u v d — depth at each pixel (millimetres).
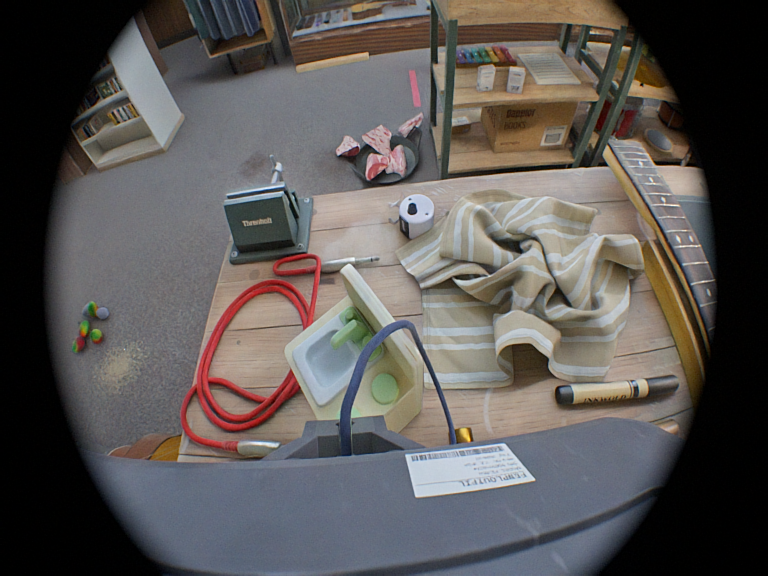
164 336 1415
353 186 1764
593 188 384
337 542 51
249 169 1976
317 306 346
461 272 318
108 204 2058
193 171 2068
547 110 1411
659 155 1495
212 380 310
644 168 336
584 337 274
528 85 1331
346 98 2266
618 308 273
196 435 281
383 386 197
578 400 252
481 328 308
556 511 54
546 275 291
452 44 1108
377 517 57
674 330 271
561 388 257
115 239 1838
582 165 1644
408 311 329
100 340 1419
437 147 1694
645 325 286
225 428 284
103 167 2302
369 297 192
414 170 1770
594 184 387
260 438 281
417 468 73
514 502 58
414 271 337
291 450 99
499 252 313
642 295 303
